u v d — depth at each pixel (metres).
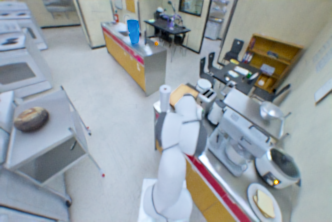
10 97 1.207
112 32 3.173
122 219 1.327
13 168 0.823
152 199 0.459
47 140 0.965
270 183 0.791
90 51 4.410
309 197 0.692
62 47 4.438
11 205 0.761
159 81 2.931
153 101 2.765
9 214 0.730
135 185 1.565
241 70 2.580
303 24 2.668
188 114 0.420
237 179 0.850
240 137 0.756
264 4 3.048
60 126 1.066
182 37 4.670
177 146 0.367
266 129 1.287
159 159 1.833
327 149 0.761
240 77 2.353
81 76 3.218
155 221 0.711
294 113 1.496
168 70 3.907
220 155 0.930
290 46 2.929
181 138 0.354
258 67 3.525
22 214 0.808
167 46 5.580
